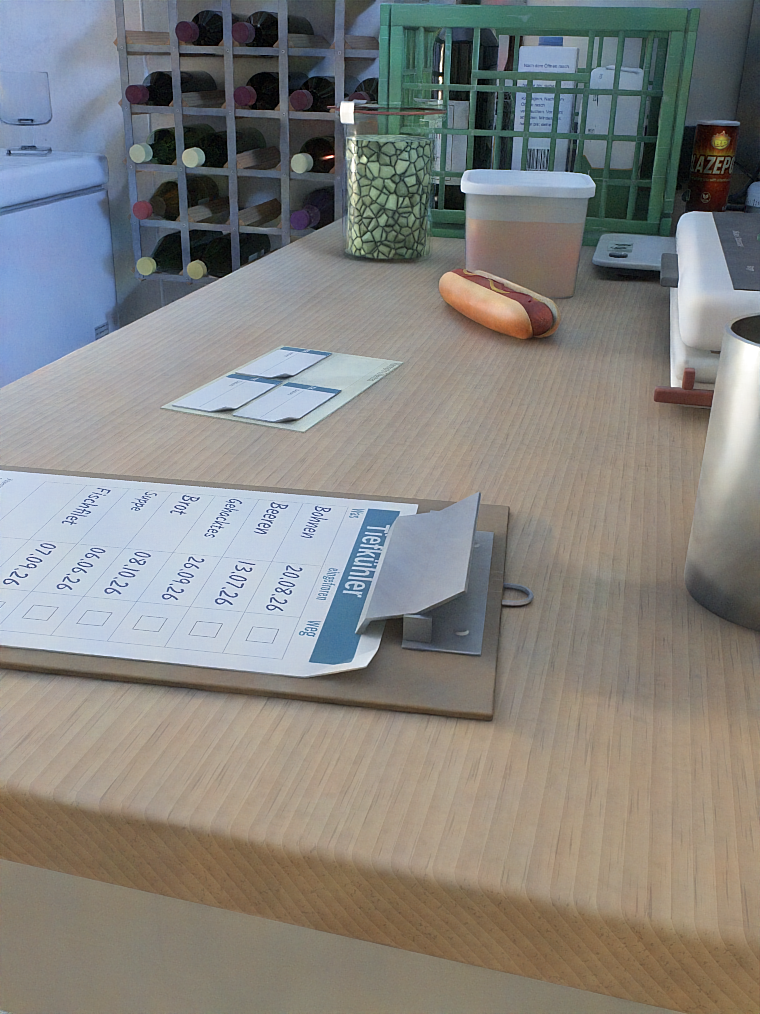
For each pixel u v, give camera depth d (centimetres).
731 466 37.0
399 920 27.2
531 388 64.9
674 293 76.7
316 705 33.1
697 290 58.4
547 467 52.6
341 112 96.3
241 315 80.8
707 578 39.1
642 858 27.1
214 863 28.1
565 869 26.7
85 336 207.2
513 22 105.9
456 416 59.6
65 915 36.8
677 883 26.3
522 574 41.7
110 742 31.1
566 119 131.0
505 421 59.0
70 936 37.2
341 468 51.9
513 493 49.4
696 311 57.8
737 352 35.9
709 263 65.3
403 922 27.2
